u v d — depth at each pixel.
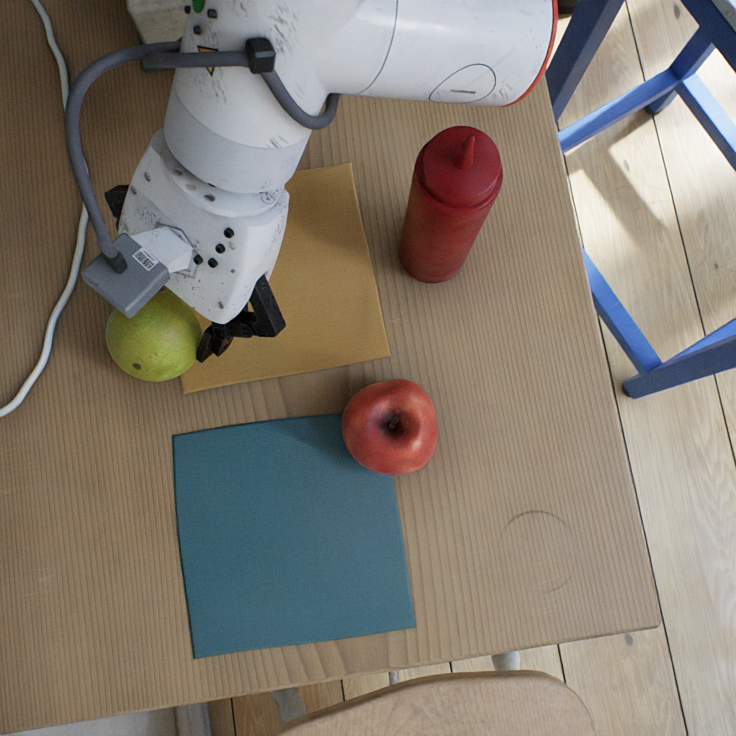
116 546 0.570
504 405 0.592
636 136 1.449
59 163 0.623
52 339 0.598
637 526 0.576
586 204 1.425
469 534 0.574
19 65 0.638
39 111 0.631
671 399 1.361
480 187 0.436
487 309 0.605
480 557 0.571
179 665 0.556
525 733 0.838
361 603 0.564
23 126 0.629
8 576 0.566
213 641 0.558
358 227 0.615
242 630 0.560
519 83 0.412
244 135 0.380
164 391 0.591
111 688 0.553
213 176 0.404
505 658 1.031
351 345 0.598
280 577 0.567
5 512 0.574
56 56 0.634
